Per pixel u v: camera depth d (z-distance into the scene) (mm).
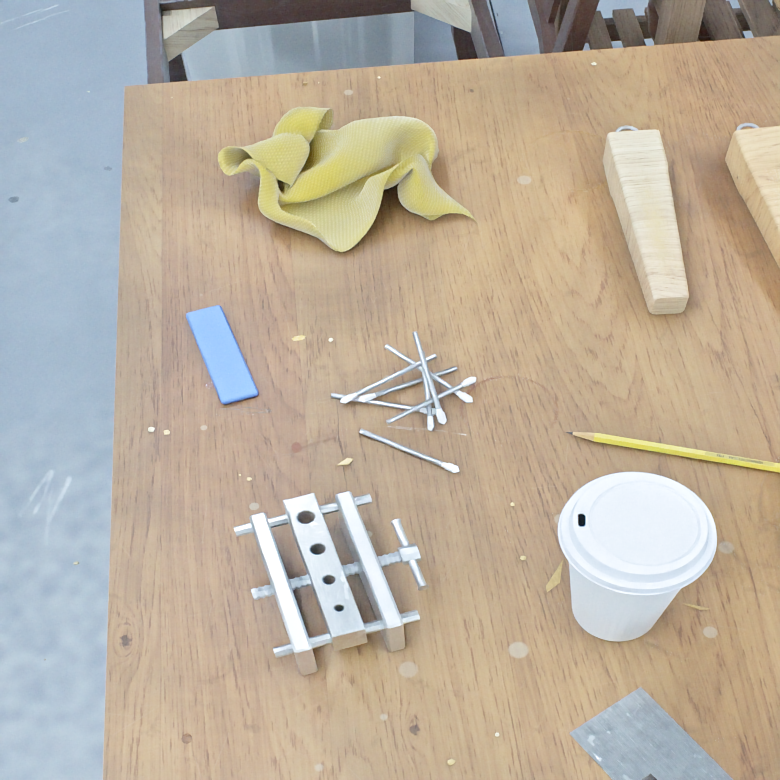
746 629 887
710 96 1226
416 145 1151
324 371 1036
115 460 988
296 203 1150
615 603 806
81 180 2244
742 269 1090
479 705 858
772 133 1126
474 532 940
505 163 1178
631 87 1237
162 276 1104
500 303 1074
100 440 1902
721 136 1191
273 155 1129
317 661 881
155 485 973
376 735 848
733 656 875
